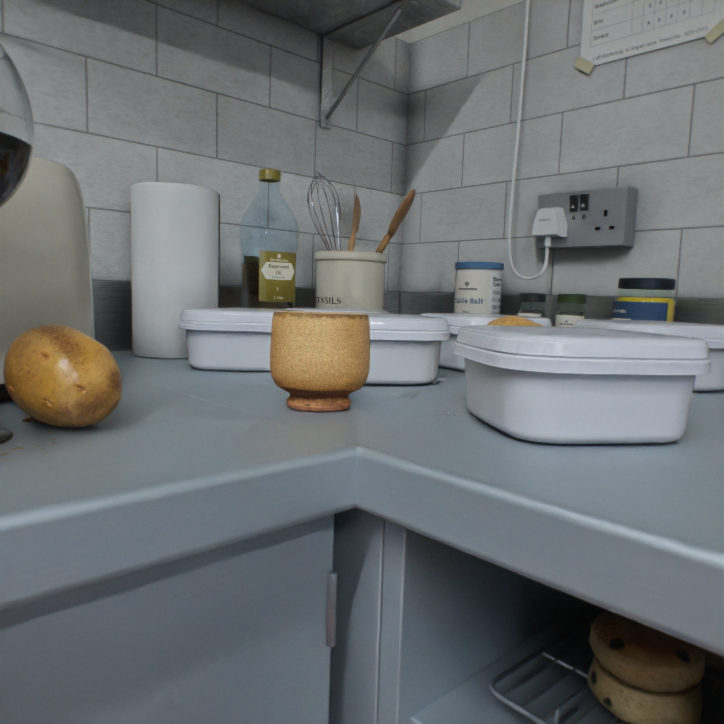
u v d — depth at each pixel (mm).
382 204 1229
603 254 966
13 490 269
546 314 1027
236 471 311
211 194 807
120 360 765
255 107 1009
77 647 287
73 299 493
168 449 346
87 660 291
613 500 280
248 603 353
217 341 678
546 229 966
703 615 228
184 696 330
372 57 1171
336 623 426
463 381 667
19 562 243
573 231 962
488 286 1006
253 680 361
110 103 852
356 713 416
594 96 963
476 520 302
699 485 307
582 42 970
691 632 231
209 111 954
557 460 347
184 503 290
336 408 470
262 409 472
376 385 618
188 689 331
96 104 839
